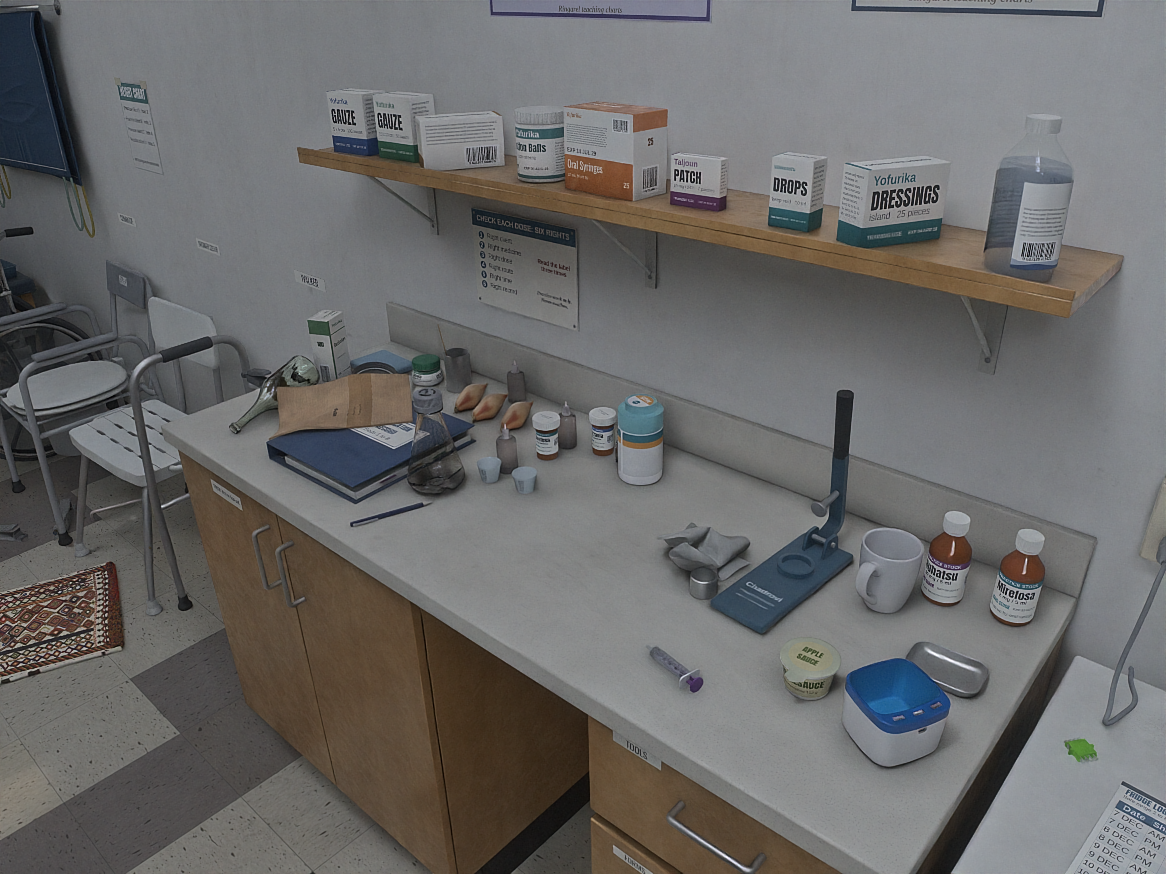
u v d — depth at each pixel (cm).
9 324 316.8
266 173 239.3
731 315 154.1
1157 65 100.0
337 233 226.5
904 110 121.7
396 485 161.0
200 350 251.8
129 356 363.1
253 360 285.5
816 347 145.0
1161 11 97.7
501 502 155.2
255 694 214.5
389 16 184.2
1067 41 105.3
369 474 157.3
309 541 159.4
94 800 208.4
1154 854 95.2
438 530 147.8
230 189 255.8
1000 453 130.4
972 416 131.3
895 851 92.0
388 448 165.8
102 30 275.7
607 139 136.5
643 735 108.8
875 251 107.5
